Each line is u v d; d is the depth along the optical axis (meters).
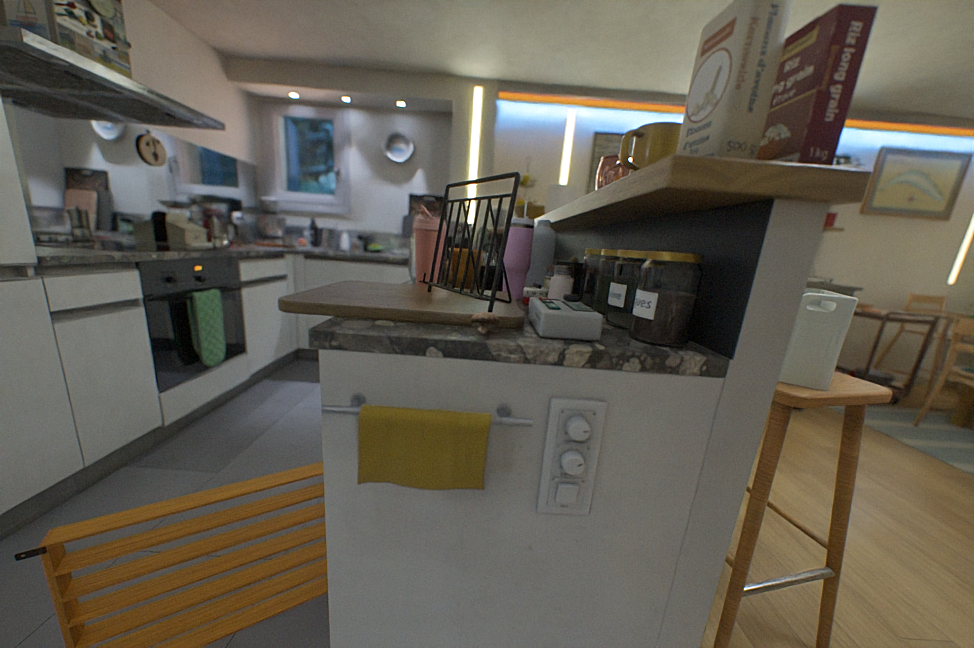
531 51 2.201
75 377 1.236
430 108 2.850
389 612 0.639
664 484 0.571
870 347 3.369
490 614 0.638
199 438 1.713
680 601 0.626
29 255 1.086
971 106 2.476
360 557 0.610
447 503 0.583
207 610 0.884
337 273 2.639
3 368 1.045
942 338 2.819
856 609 1.096
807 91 0.448
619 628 0.644
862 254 3.163
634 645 0.654
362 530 0.597
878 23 1.725
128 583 1.009
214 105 2.508
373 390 0.535
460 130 2.691
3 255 1.027
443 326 0.588
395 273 2.636
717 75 0.465
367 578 0.621
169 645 0.862
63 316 1.225
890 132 2.925
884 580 1.207
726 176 0.439
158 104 1.626
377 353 0.521
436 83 2.616
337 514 0.589
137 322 1.447
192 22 2.163
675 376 0.526
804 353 0.775
